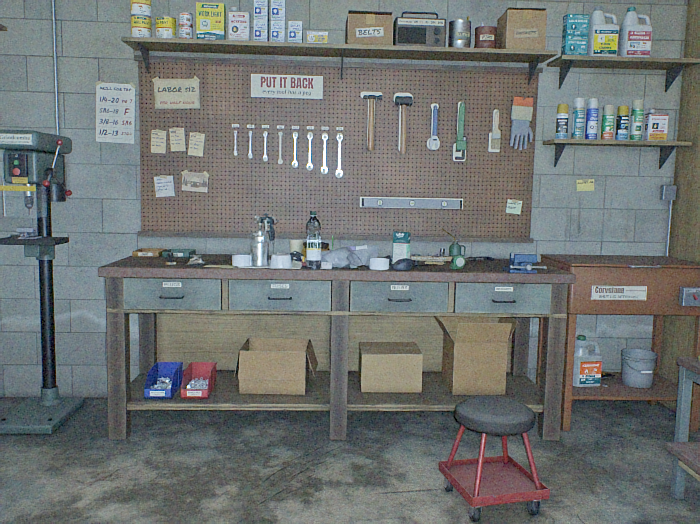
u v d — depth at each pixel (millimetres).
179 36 3541
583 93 3888
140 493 2750
